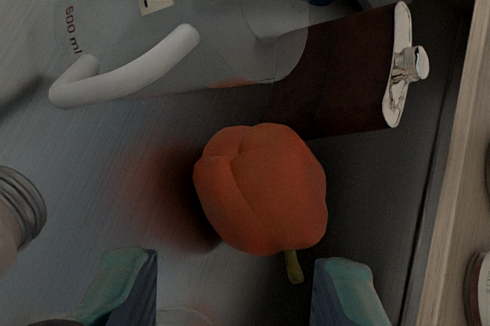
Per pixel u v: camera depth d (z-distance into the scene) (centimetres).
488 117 55.3
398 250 62.3
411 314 61.1
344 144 57.1
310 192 39.6
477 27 57.6
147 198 40.0
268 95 49.8
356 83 44.8
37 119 34.9
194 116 43.7
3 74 33.7
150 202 40.1
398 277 61.8
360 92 44.0
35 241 34.1
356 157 58.4
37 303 33.8
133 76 28.0
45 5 36.0
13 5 34.5
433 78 71.8
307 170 40.1
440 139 70.6
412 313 61.1
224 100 46.1
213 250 43.8
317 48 48.4
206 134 44.4
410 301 61.9
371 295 14.9
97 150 37.6
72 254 35.7
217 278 43.8
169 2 29.7
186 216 42.3
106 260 15.8
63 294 35.0
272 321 47.6
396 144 64.1
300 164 39.6
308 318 50.8
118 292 14.1
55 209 35.2
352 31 46.7
